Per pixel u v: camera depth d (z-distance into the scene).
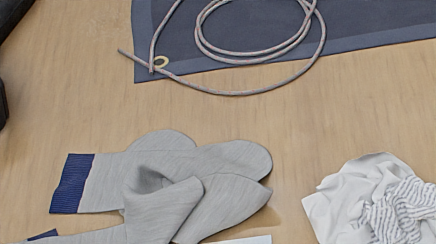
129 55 1.030
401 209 0.804
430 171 0.878
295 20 1.058
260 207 0.852
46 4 1.123
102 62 1.035
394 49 1.010
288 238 0.834
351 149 0.907
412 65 0.989
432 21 1.036
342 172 0.881
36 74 1.029
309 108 0.954
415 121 0.928
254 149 0.914
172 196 0.829
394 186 0.820
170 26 1.070
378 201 0.814
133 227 0.841
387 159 0.863
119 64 1.030
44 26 1.092
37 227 0.868
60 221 0.871
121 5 1.109
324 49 1.017
